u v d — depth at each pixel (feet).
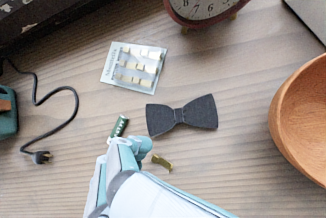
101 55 0.700
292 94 0.412
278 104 0.322
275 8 0.498
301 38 0.467
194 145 0.532
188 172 0.529
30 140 0.786
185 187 0.527
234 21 0.533
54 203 0.696
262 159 0.466
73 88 0.732
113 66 0.667
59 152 0.718
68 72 0.753
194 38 0.572
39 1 0.534
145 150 0.340
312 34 0.459
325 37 0.423
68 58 0.763
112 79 0.661
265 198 0.453
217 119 0.492
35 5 0.545
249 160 0.476
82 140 0.684
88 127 0.681
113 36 0.690
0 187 0.816
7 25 0.601
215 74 0.535
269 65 0.486
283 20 0.487
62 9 0.583
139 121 0.607
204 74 0.547
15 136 0.825
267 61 0.489
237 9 0.459
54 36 0.812
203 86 0.543
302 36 0.467
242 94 0.502
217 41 0.544
